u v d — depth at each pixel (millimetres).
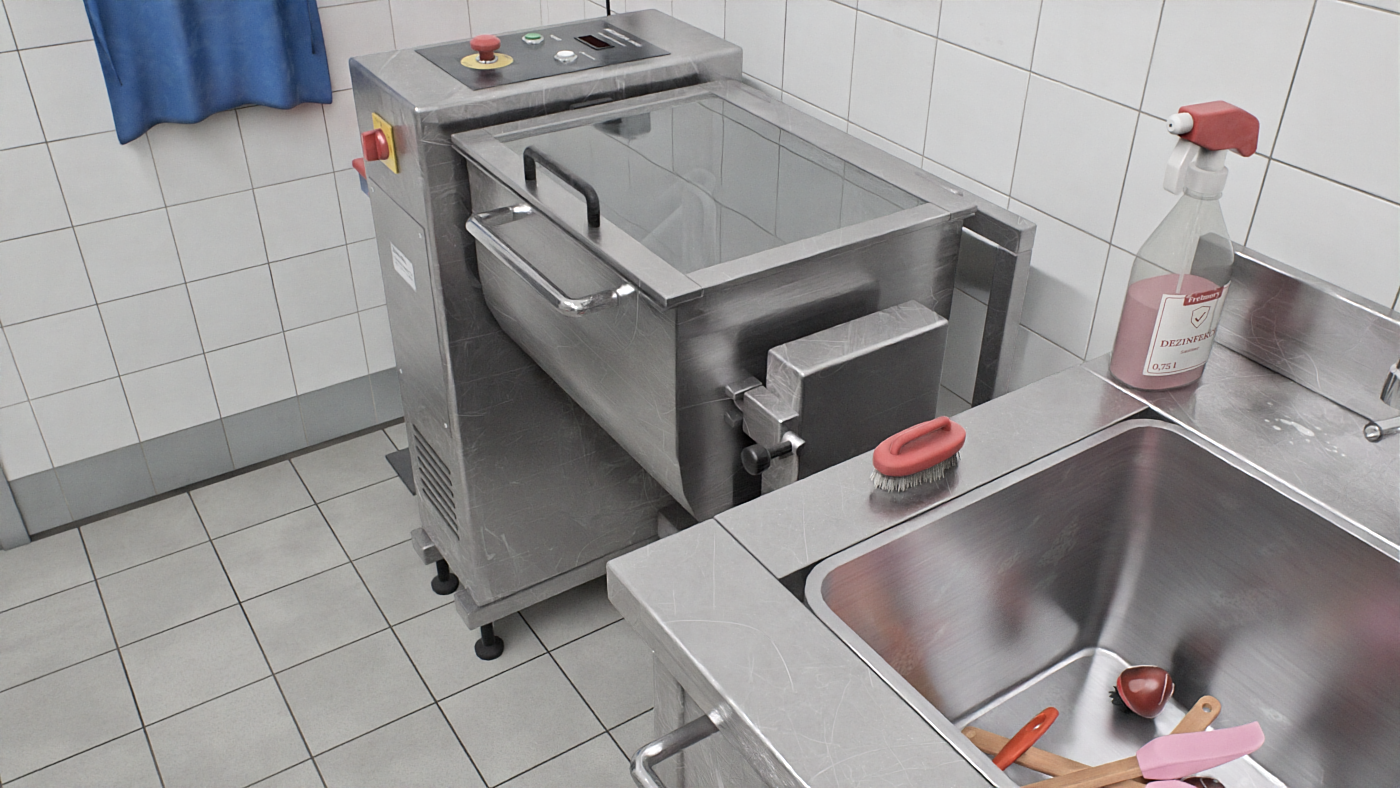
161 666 1940
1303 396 1088
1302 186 1079
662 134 1614
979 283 1479
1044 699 1123
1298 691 1004
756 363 1209
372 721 1849
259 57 1977
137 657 1957
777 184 1564
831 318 1242
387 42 2149
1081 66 1248
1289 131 1074
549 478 1835
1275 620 1004
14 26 1807
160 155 2016
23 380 2062
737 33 1760
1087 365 1129
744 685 778
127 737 1815
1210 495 1027
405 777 1759
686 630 820
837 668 792
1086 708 1115
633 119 1575
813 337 1187
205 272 2156
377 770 1769
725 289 1135
